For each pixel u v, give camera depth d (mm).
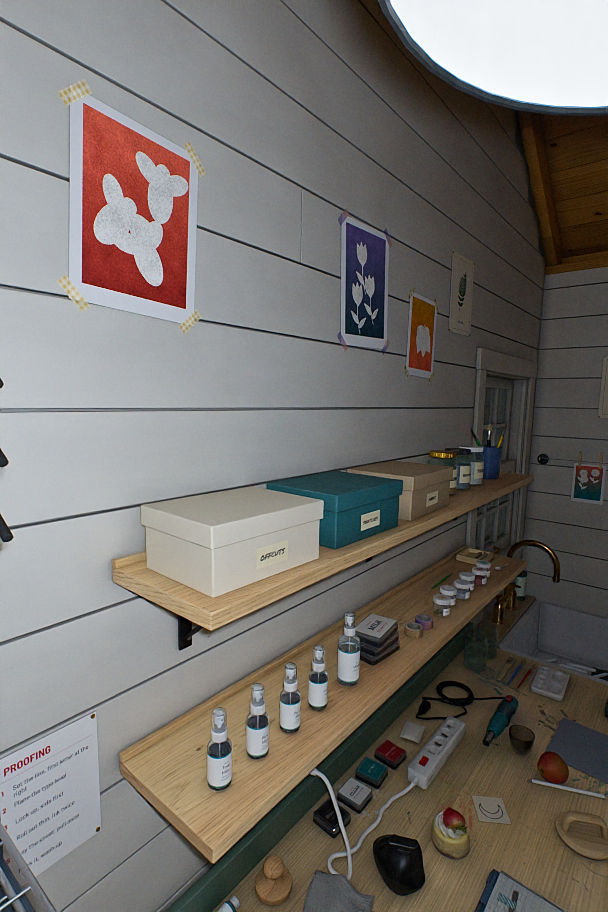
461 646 1786
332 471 1067
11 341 545
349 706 837
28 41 529
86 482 629
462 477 1278
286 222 873
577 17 275
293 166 873
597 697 1525
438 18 247
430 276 1340
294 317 914
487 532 2396
